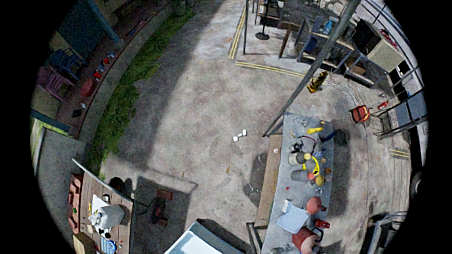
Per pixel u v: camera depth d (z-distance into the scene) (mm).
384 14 1580
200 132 1829
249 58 2264
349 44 1517
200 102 1984
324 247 1171
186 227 1405
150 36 2756
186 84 2109
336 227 1262
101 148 1783
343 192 1437
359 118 1634
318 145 980
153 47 2553
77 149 1450
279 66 2190
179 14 3023
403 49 1359
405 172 1314
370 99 1949
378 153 1565
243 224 1412
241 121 1863
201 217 1455
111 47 2164
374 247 763
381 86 2084
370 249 781
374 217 1176
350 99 1949
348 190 1436
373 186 1383
